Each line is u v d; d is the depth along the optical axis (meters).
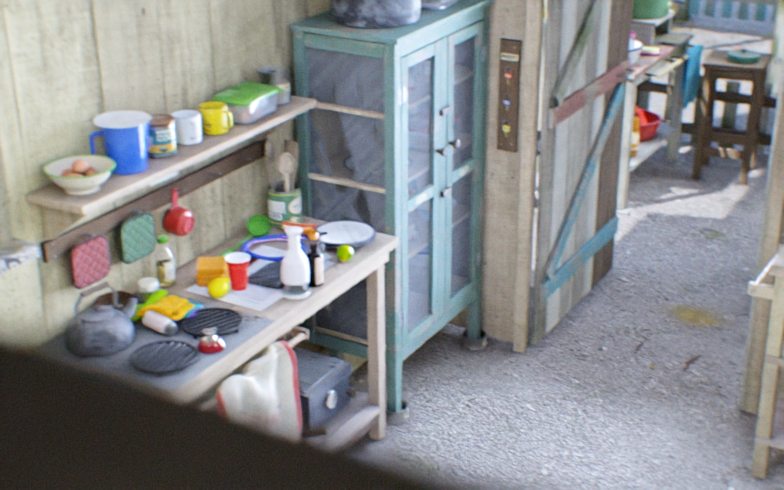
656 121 7.336
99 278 3.814
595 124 5.506
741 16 10.547
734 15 10.955
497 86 5.020
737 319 5.676
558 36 4.933
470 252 5.212
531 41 4.849
